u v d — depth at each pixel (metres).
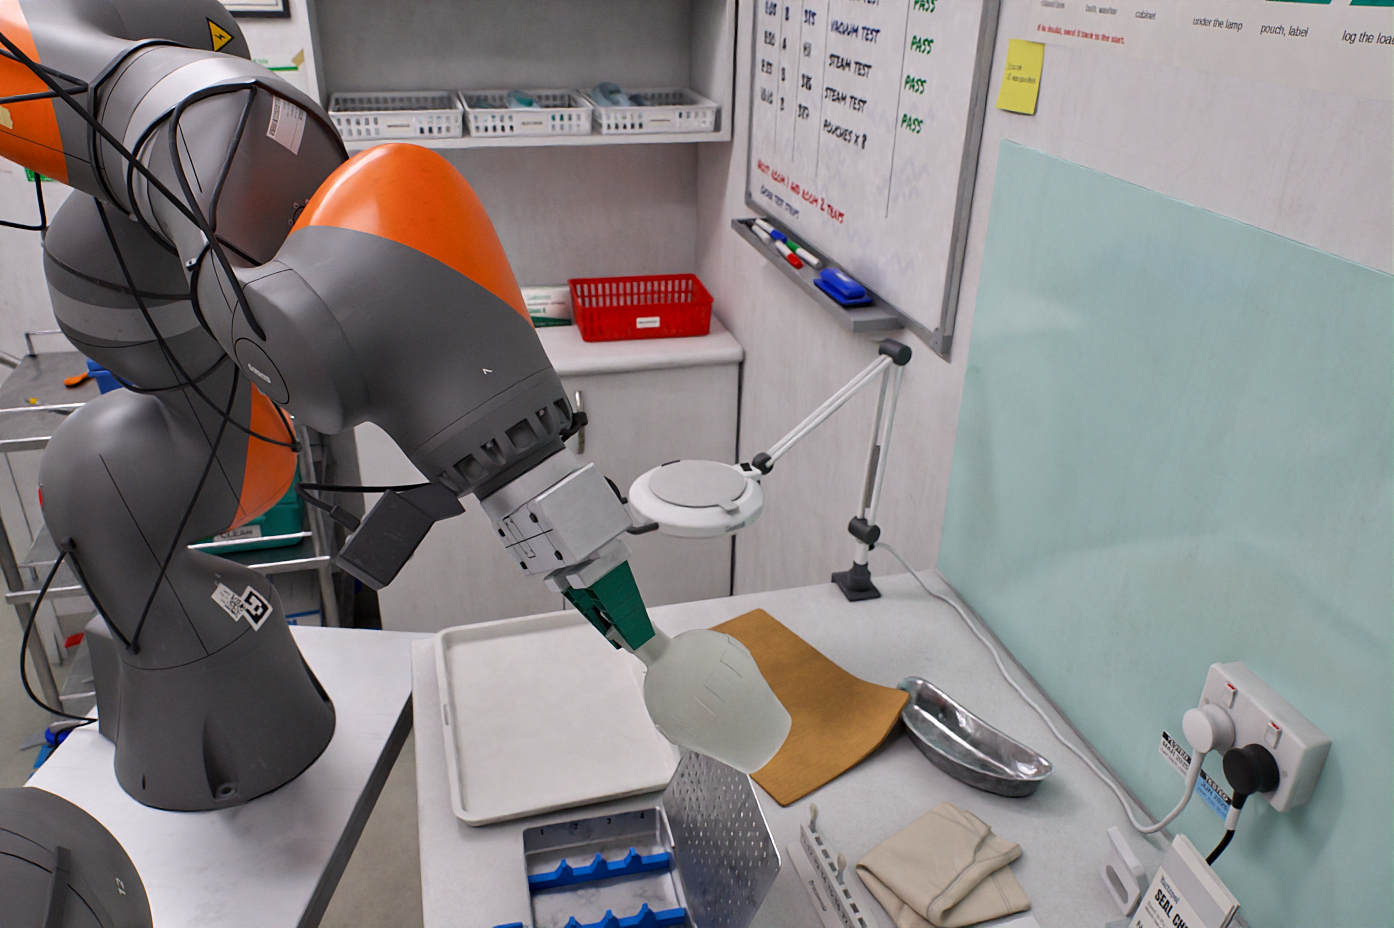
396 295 0.577
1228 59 0.920
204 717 1.136
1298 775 0.887
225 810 1.158
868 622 1.423
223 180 0.612
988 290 1.329
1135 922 0.939
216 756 1.161
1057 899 1.025
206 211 0.629
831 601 1.465
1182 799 1.003
